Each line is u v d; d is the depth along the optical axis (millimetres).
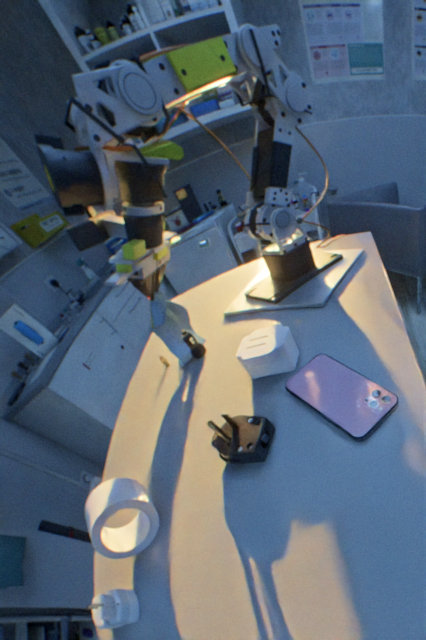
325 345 380
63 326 478
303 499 303
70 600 494
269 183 224
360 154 959
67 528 607
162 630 239
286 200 271
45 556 424
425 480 314
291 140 182
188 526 285
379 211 963
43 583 391
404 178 1217
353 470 315
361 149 922
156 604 249
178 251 872
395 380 358
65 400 489
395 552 288
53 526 528
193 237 849
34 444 471
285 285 416
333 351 375
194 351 359
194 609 253
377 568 282
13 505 366
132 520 281
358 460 319
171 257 878
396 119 746
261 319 408
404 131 840
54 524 537
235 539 284
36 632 376
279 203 266
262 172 211
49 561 438
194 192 763
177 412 341
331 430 331
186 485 303
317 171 1003
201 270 1084
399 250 1160
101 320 594
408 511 302
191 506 294
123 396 840
